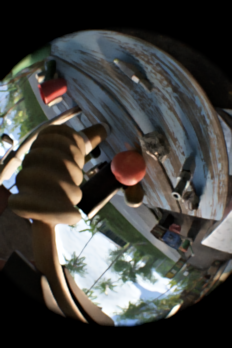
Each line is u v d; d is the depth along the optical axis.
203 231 1.052
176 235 1.187
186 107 0.074
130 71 0.068
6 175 0.155
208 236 0.175
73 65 0.102
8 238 0.305
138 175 0.192
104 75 0.107
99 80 0.123
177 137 0.119
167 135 0.131
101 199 0.268
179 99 0.073
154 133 0.131
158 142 0.129
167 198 0.249
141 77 0.071
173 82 0.058
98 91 0.152
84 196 0.251
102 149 0.361
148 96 0.102
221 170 0.078
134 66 0.062
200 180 0.126
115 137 0.244
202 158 0.102
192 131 0.092
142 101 0.116
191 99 0.060
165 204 0.278
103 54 0.058
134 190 0.297
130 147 0.228
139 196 0.296
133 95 0.117
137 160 0.186
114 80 0.109
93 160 0.557
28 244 0.538
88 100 0.198
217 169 0.085
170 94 0.077
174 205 0.241
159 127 0.132
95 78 0.122
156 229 1.609
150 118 0.132
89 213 0.254
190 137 0.100
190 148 0.112
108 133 0.236
